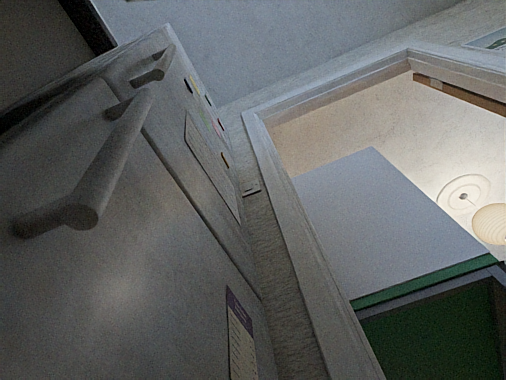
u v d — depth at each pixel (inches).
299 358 26.95
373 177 57.43
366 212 51.44
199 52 84.45
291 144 116.98
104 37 25.59
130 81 22.82
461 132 119.61
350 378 23.57
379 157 61.26
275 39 84.20
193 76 55.30
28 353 7.41
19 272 8.13
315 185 62.53
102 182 8.76
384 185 54.65
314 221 54.72
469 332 44.02
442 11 82.86
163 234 16.96
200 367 14.30
